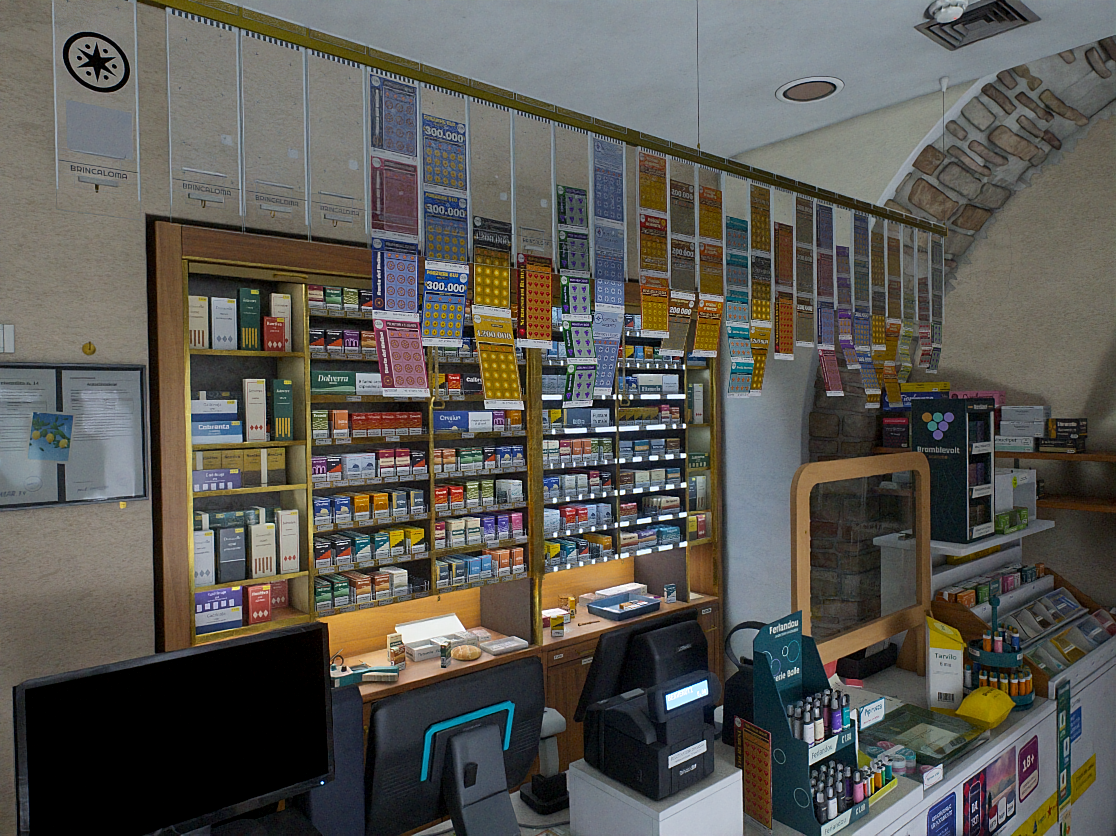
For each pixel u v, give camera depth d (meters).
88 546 2.124
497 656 3.008
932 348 2.850
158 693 1.034
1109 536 3.091
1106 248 3.079
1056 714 2.132
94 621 2.134
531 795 1.615
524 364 3.113
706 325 2.040
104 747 0.991
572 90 2.993
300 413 2.568
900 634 2.470
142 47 2.208
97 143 1.122
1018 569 2.703
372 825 1.314
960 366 3.519
